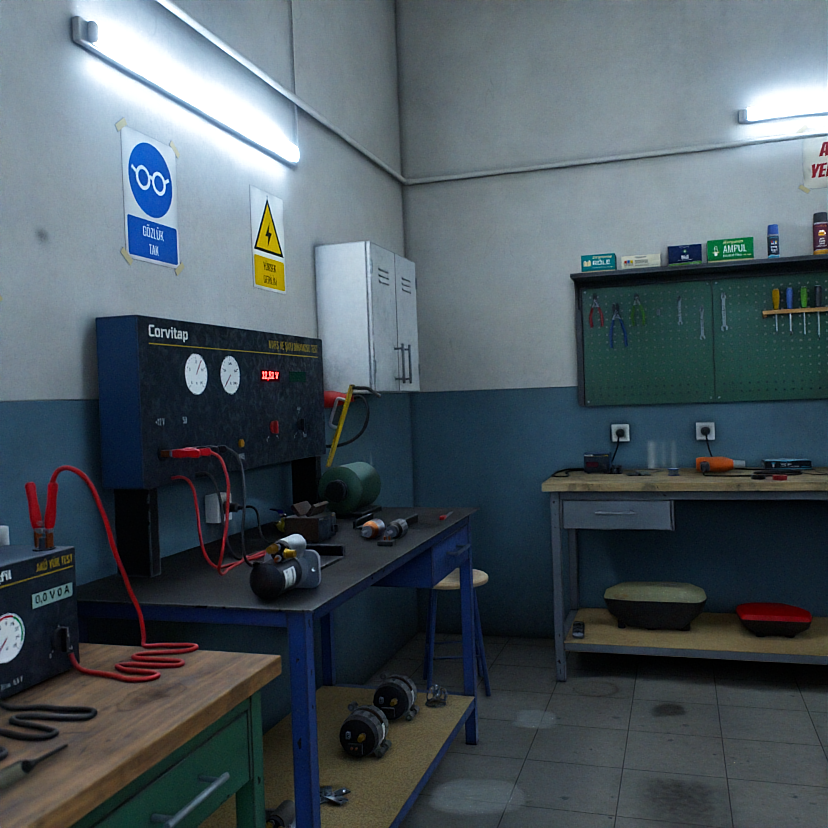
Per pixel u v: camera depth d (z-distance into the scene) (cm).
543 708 340.1
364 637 379.1
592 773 280.8
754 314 400.2
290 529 246.7
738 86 401.4
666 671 378.9
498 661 401.8
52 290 195.8
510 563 440.6
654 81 412.7
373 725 256.3
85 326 206.3
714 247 390.1
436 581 263.9
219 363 237.3
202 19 262.7
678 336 410.7
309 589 186.5
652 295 413.8
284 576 177.4
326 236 351.5
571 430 429.3
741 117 398.7
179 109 248.8
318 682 330.4
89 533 205.4
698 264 388.1
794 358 395.5
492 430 441.5
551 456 432.7
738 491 346.3
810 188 393.1
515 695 355.8
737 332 402.6
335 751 263.0
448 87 443.5
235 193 279.3
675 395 411.8
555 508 368.8
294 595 181.3
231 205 276.5
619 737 309.0
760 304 399.2
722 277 402.8
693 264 388.8
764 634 365.4
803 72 392.8
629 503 359.4
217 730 142.4
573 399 428.5
